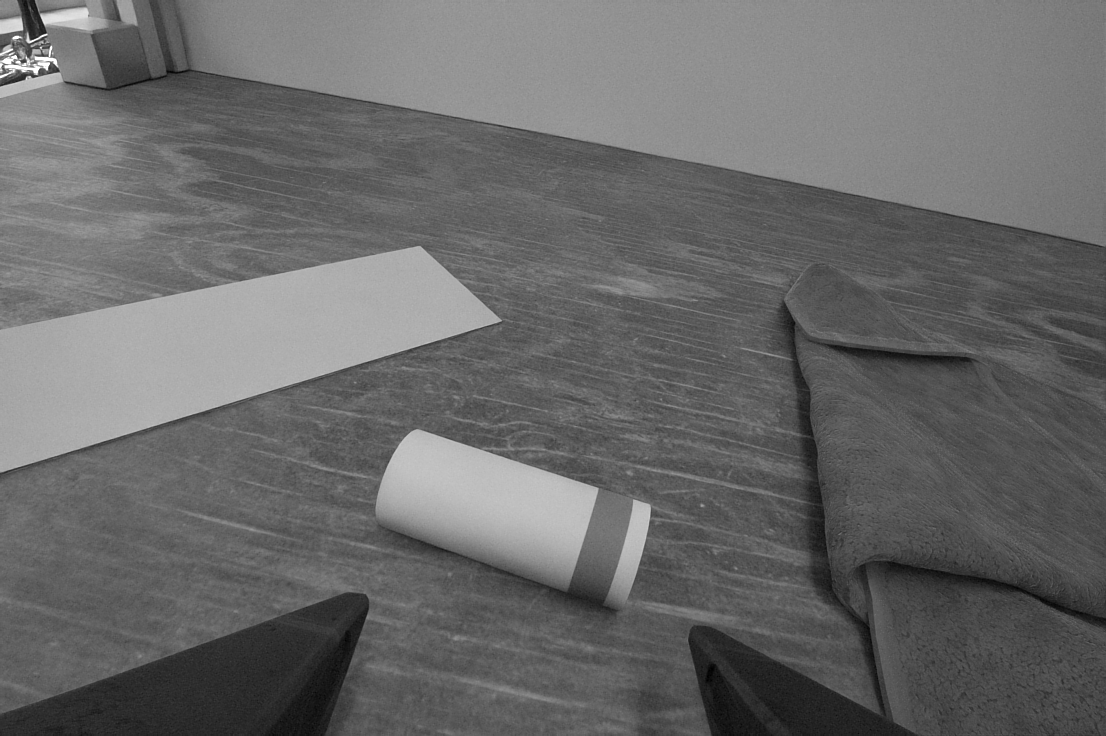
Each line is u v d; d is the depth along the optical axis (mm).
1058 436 197
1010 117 352
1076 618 123
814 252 304
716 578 135
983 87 344
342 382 171
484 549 116
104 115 321
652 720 108
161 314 182
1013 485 166
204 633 108
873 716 67
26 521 121
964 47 333
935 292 285
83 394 151
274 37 394
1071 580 130
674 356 206
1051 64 330
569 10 356
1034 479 170
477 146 365
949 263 320
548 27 363
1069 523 156
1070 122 347
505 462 124
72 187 246
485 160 345
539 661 114
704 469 163
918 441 163
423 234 255
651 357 204
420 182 303
